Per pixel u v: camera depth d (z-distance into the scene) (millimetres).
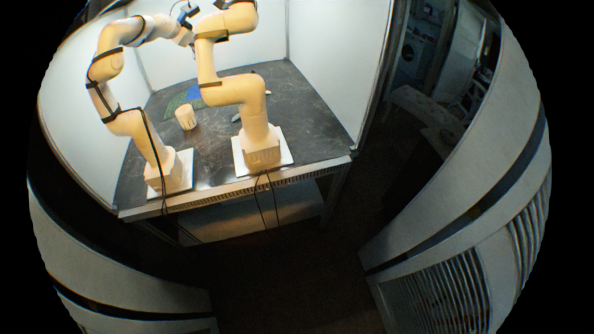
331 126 767
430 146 777
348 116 702
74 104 333
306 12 726
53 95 180
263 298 1074
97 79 269
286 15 944
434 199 516
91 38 319
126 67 710
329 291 1093
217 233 1115
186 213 1191
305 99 886
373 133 1962
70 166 317
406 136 1945
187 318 931
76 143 365
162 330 437
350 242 1293
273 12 924
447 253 442
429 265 530
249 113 515
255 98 481
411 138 1928
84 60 330
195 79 1097
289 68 1109
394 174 1637
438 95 2355
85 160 417
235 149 688
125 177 631
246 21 387
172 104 924
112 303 288
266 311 1020
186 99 937
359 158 1754
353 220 1395
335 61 661
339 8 492
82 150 401
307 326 954
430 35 2464
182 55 961
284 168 644
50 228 142
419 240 609
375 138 1916
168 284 671
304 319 984
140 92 900
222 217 1180
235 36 989
